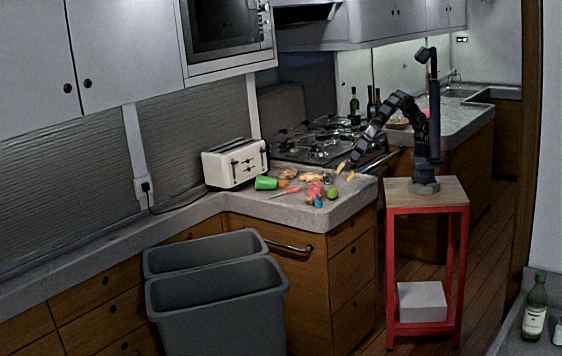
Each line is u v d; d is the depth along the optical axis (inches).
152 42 77.88
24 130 63.43
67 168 77.91
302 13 111.90
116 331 82.02
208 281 74.76
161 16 78.27
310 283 90.38
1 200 69.44
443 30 168.88
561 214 49.46
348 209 88.29
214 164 96.75
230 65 92.52
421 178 93.27
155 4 76.87
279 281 71.17
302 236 87.62
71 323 74.67
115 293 80.93
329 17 121.25
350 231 91.29
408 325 100.82
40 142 73.33
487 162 151.73
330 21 127.90
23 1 59.55
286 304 96.81
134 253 82.31
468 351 98.60
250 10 94.17
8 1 57.85
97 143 81.71
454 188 94.69
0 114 60.22
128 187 88.22
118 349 82.78
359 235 94.26
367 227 96.31
